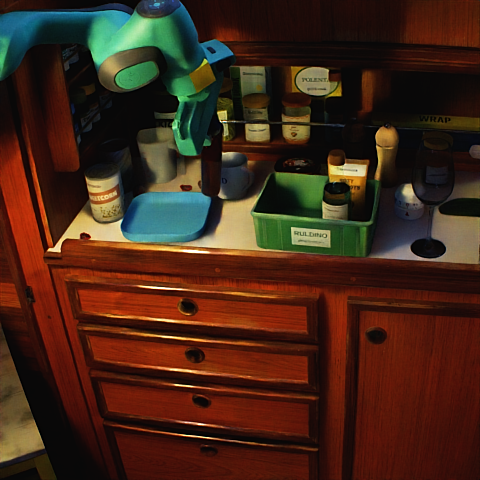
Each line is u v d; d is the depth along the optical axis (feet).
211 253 4.672
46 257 4.981
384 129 5.230
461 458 5.279
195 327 5.041
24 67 4.446
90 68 5.417
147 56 3.850
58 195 5.074
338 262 4.508
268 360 5.103
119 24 3.972
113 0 5.378
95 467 6.451
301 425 5.403
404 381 4.960
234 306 4.897
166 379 5.450
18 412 4.462
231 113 6.022
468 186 5.384
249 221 5.172
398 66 5.181
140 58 3.843
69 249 4.896
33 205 4.939
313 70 6.076
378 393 5.069
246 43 5.411
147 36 3.815
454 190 5.347
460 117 5.897
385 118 5.943
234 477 5.919
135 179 5.801
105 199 5.175
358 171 4.922
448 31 5.081
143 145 5.993
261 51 5.341
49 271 5.236
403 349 4.806
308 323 4.820
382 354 4.866
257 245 4.876
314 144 5.767
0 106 4.543
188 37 3.905
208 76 4.150
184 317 5.043
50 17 3.903
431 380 4.907
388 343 4.804
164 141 5.971
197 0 5.316
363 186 4.950
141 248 4.768
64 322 5.522
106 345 5.359
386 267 4.453
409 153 5.549
